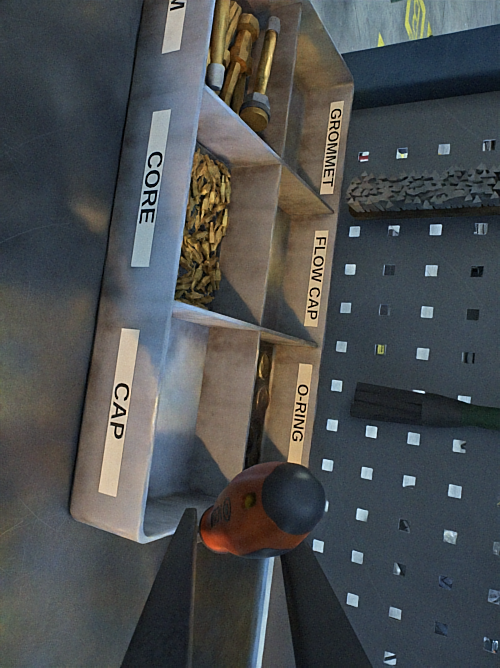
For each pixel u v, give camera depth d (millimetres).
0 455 245
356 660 136
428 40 477
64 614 287
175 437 356
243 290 372
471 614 434
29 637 268
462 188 420
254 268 369
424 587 453
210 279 366
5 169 236
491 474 439
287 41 379
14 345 247
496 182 416
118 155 296
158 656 138
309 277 466
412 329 484
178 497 349
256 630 518
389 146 516
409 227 497
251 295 368
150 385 265
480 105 479
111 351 280
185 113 275
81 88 269
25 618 265
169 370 345
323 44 422
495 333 451
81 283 280
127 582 331
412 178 445
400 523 4066
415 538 462
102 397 279
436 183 429
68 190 267
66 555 285
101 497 271
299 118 484
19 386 251
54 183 259
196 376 372
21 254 246
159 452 342
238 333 369
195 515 194
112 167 292
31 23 241
